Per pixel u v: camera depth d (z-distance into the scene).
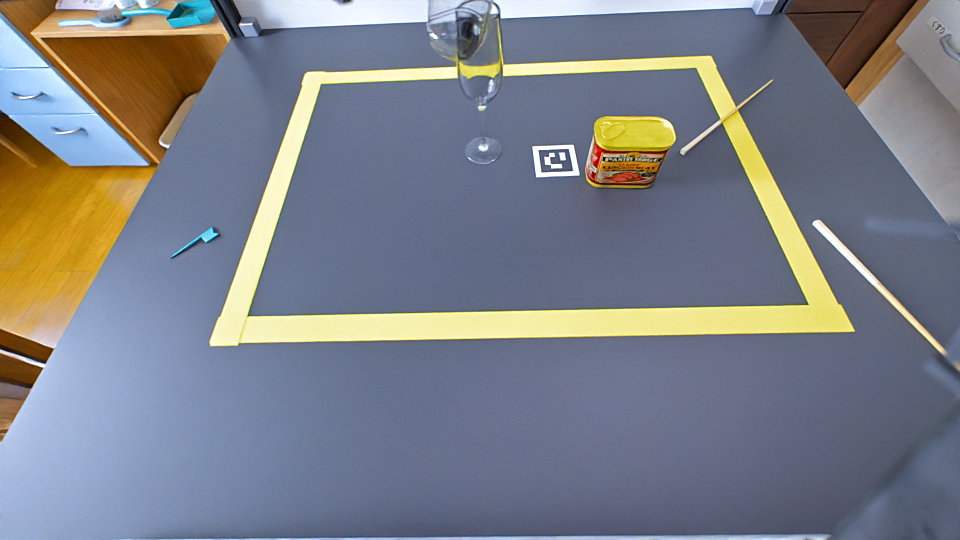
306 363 0.474
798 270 0.513
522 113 0.693
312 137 0.681
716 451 0.409
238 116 0.718
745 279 0.510
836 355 0.455
